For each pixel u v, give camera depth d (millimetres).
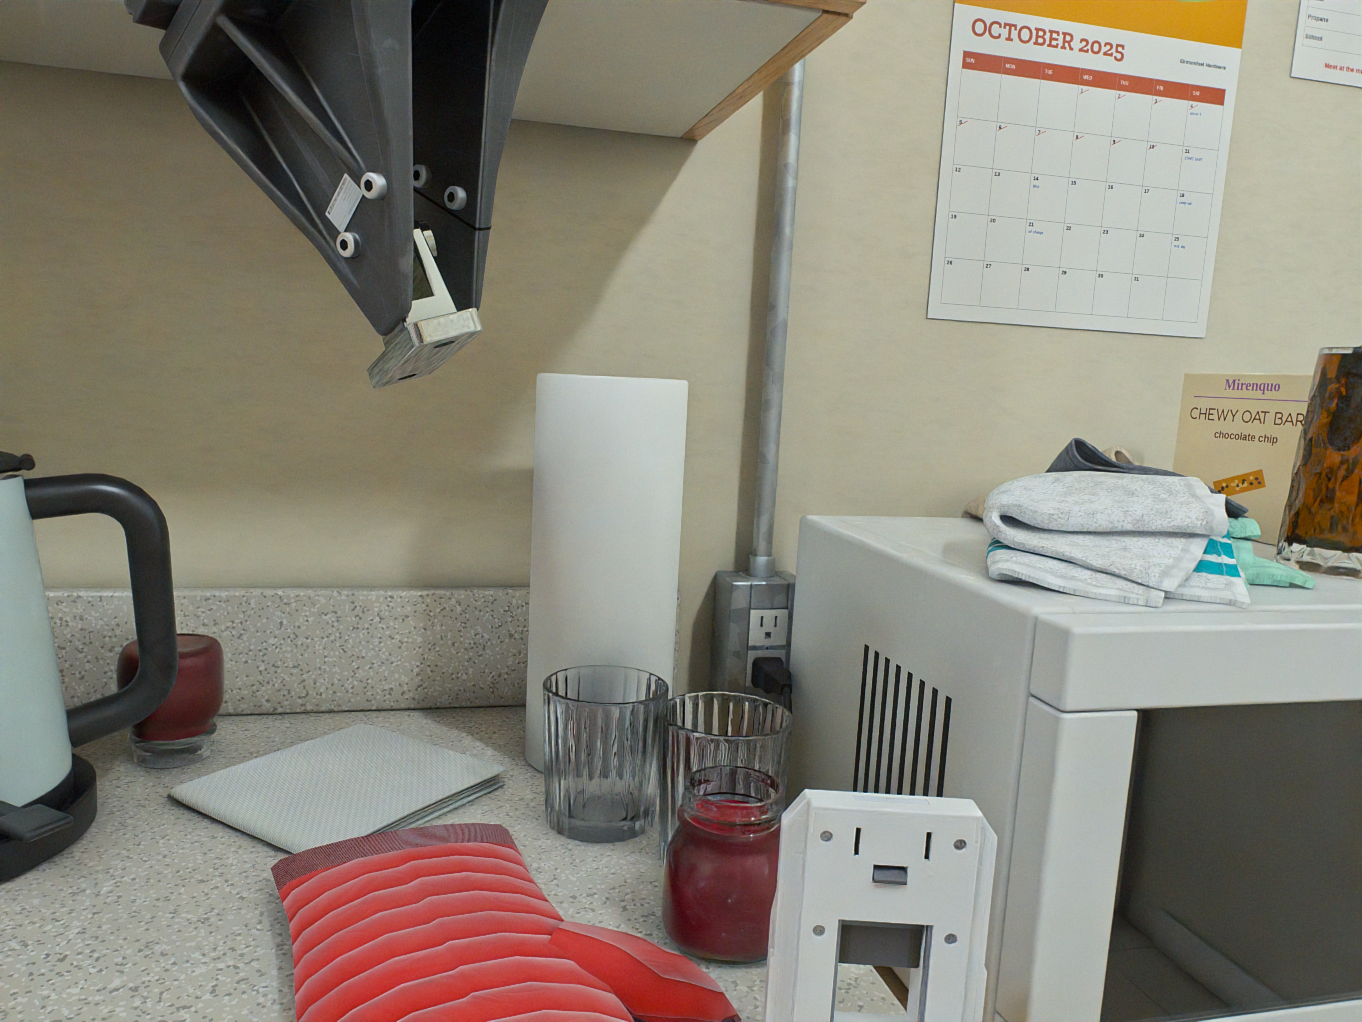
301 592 774
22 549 544
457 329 238
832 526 762
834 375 875
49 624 573
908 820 362
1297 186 963
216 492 765
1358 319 1004
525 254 795
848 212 856
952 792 578
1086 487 621
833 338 870
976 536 747
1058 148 893
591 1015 399
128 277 728
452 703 816
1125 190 916
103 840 569
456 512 813
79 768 618
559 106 731
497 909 470
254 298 751
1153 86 907
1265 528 788
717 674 864
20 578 540
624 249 814
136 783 646
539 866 566
